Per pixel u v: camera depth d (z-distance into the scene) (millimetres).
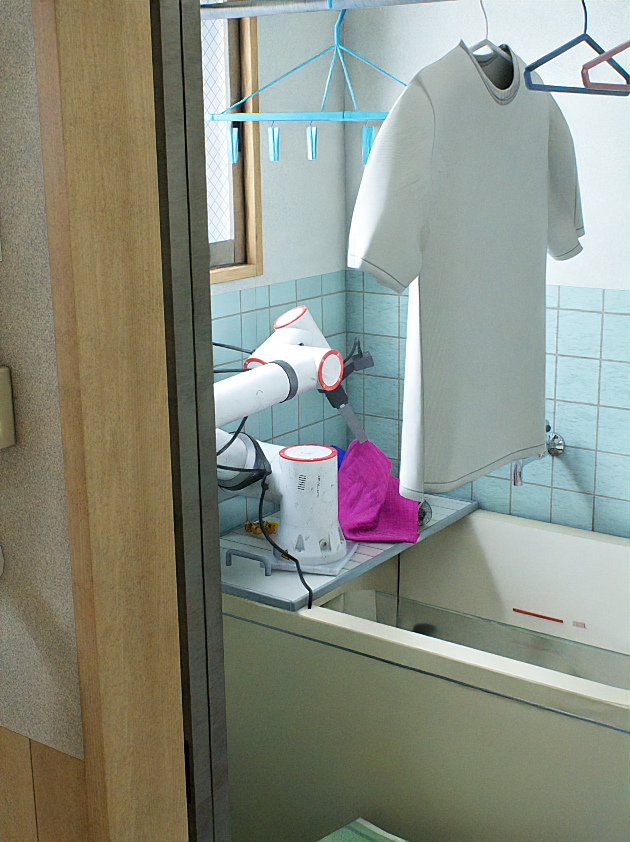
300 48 2602
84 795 1180
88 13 997
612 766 1877
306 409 2806
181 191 1118
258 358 2358
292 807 2317
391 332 2820
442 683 2039
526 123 2016
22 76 1016
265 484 2379
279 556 2386
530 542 2648
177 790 1236
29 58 1007
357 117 1908
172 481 1181
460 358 1922
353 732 2182
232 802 2415
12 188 1054
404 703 2097
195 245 1146
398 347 2817
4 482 1149
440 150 1811
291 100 2601
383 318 2825
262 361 2353
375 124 2725
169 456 1155
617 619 2555
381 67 2685
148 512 1142
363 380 2897
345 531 2535
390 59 2667
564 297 2542
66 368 1053
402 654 2077
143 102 1063
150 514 1145
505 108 1940
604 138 2417
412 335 1859
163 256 1124
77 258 1024
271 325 2653
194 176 1131
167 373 1154
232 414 2116
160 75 1079
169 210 1109
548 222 2171
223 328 2520
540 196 2068
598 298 2498
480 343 1971
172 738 1218
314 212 2725
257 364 2368
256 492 2415
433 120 1768
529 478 2685
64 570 1124
